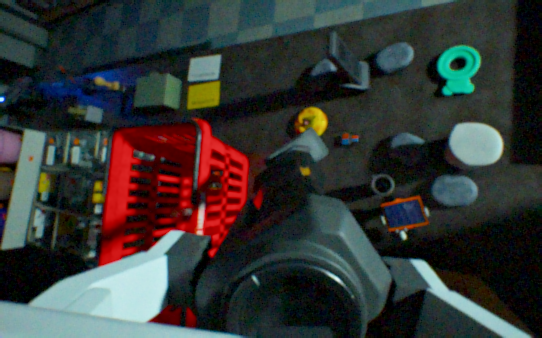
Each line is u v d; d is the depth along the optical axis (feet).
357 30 1.988
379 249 1.772
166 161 2.795
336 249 0.219
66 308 0.172
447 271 1.558
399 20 1.857
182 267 0.250
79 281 0.197
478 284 1.369
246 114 2.380
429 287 0.235
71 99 3.825
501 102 1.551
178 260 0.249
